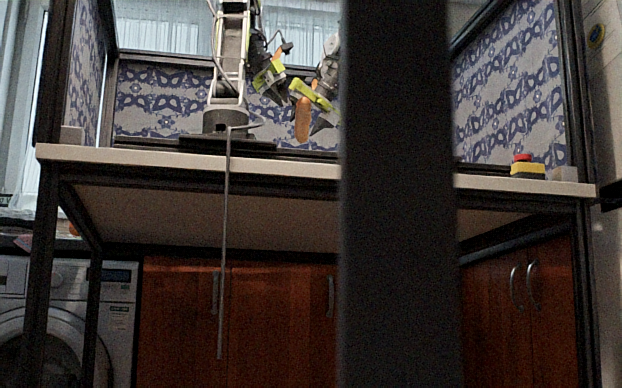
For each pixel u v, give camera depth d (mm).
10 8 3019
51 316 2124
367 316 220
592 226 1559
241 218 1713
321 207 1570
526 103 1761
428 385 215
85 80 1832
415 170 232
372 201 229
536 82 1725
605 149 1525
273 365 2290
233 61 1478
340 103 268
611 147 1502
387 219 228
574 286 1410
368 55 242
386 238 226
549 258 1867
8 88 3063
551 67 1644
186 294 2295
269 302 2338
